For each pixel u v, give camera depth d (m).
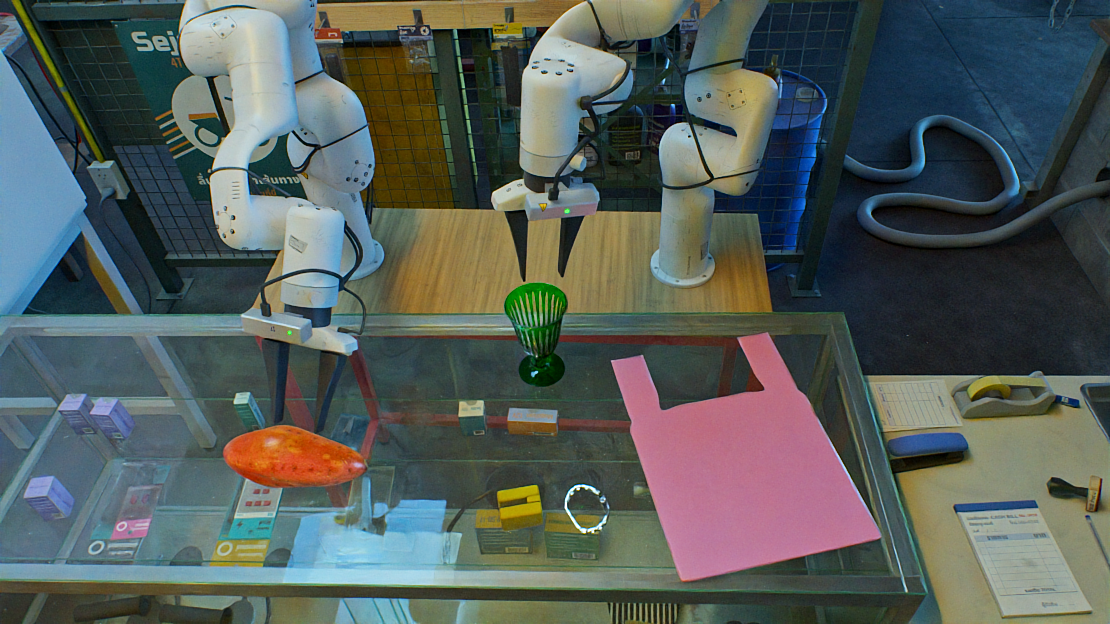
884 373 2.471
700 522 1.080
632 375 1.270
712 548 1.052
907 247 2.883
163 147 3.563
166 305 2.824
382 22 2.088
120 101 2.358
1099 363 2.464
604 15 1.083
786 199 2.603
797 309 2.683
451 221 1.701
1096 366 2.457
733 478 1.127
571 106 0.976
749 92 1.257
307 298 1.058
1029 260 2.808
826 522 1.073
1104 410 1.412
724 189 1.332
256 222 1.046
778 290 2.752
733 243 1.612
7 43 2.562
